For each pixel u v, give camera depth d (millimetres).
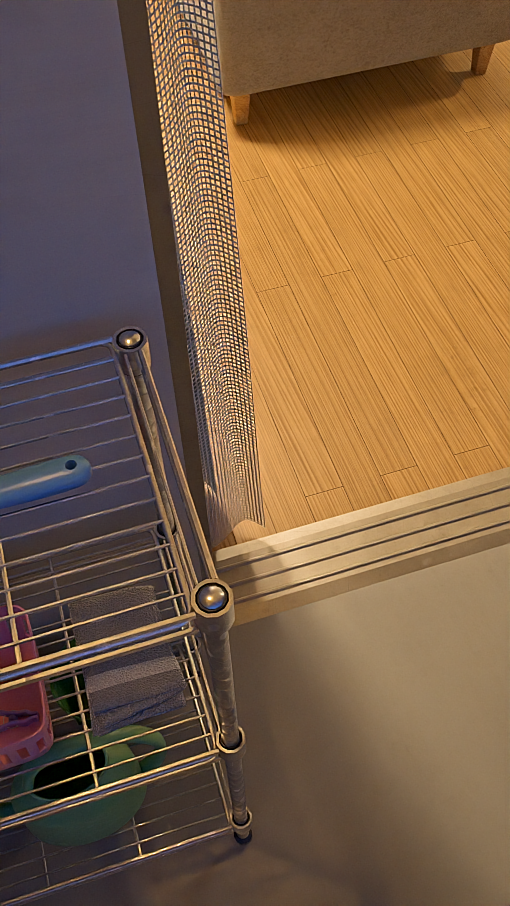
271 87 2183
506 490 1649
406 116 2312
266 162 2216
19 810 1124
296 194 2145
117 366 783
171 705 941
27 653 986
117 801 1142
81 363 815
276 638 1498
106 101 666
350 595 1540
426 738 1398
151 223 802
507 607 1522
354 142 2255
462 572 1561
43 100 650
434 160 2208
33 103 650
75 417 947
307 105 2348
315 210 2111
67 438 971
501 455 1701
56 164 696
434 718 1416
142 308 849
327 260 2014
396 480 1673
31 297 796
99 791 904
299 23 2067
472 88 2377
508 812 1333
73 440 977
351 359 1845
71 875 1295
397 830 1322
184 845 1211
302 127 2295
